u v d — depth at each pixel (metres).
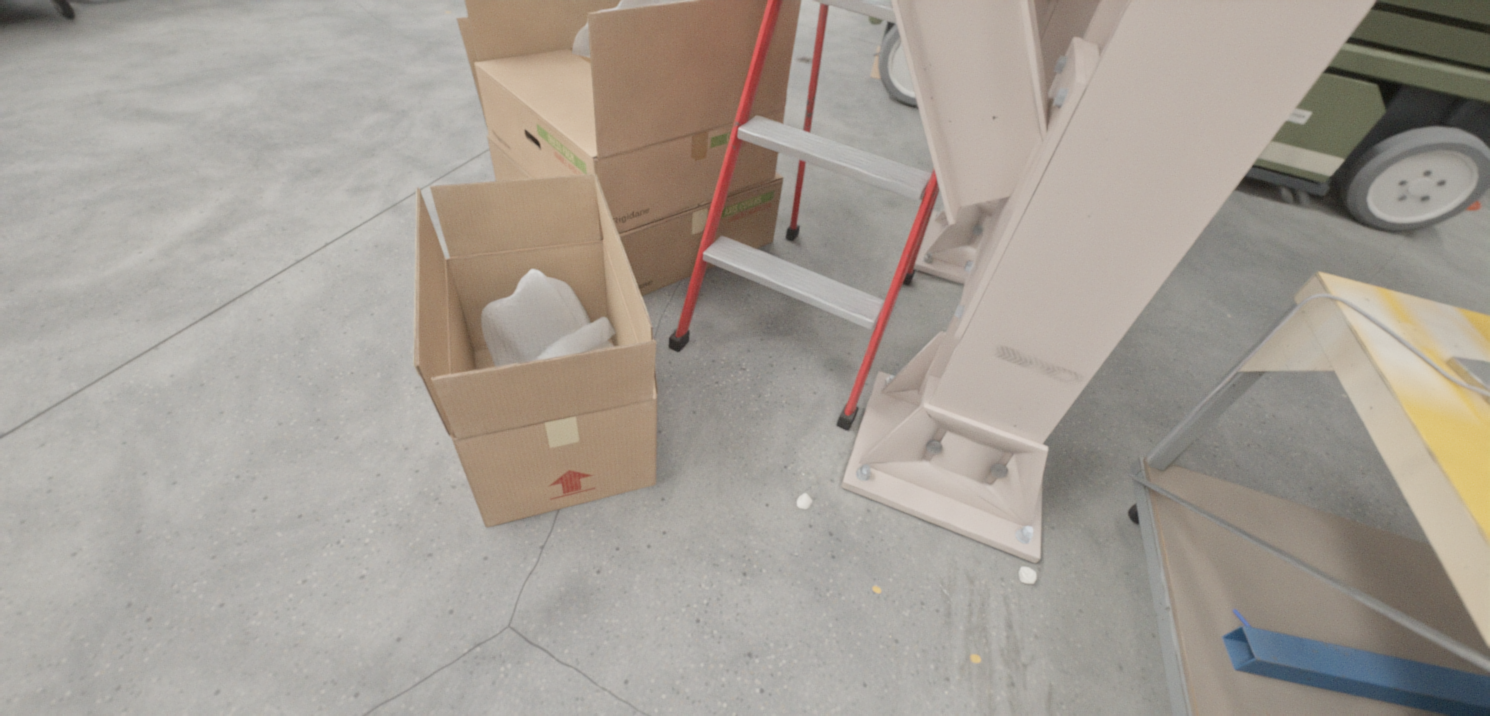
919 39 0.829
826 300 1.282
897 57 2.674
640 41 1.171
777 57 1.440
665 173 1.418
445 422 0.893
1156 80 0.680
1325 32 0.605
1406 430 0.683
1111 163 0.749
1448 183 2.257
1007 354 0.981
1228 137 0.689
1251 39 0.628
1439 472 0.634
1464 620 1.027
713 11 1.244
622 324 1.242
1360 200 2.378
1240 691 0.897
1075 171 0.770
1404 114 2.302
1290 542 1.100
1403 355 0.768
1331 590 1.039
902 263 1.204
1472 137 2.174
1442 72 2.120
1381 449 0.706
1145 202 0.763
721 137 1.473
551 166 1.433
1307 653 0.900
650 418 1.052
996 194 0.926
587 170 1.300
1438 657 0.973
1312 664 0.888
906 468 1.226
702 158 1.471
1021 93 0.827
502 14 1.516
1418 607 1.035
